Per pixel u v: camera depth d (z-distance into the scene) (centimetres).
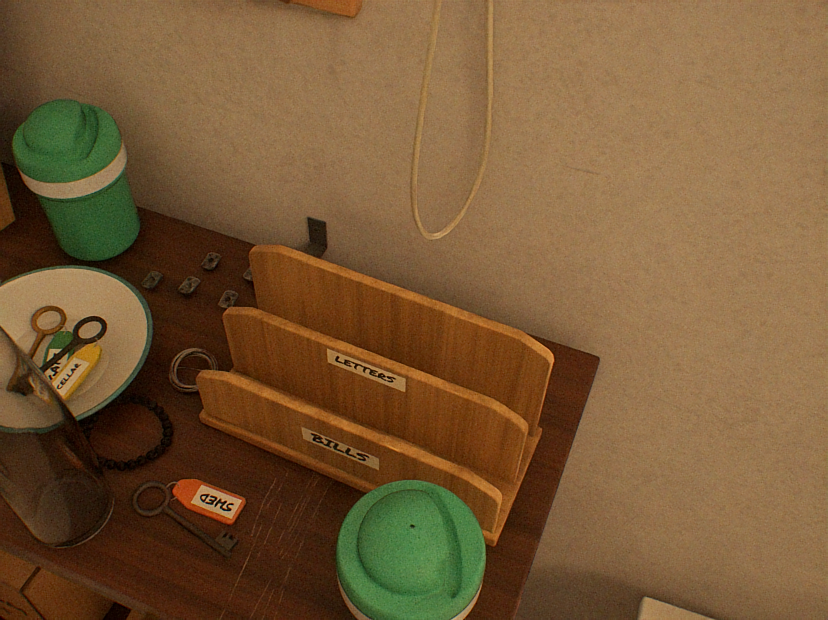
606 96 57.9
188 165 80.7
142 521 63.9
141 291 77.7
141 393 70.9
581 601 116.2
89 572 61.5
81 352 71.1
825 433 73.6
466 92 62.2
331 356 62.8
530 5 55.2
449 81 62.1
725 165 58.2
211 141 77.0
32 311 74.4
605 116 59.1
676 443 82.7
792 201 58.2
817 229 59.1
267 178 77.7
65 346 72.1
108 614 122.5
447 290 79.3
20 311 74.1
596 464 90.6
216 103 73.2
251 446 68.0
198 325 75.4
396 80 63.9
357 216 76.7
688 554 96.6
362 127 68.6
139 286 78.1
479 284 77.0
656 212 63.4
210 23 66.9
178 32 68.9
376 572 47.6
